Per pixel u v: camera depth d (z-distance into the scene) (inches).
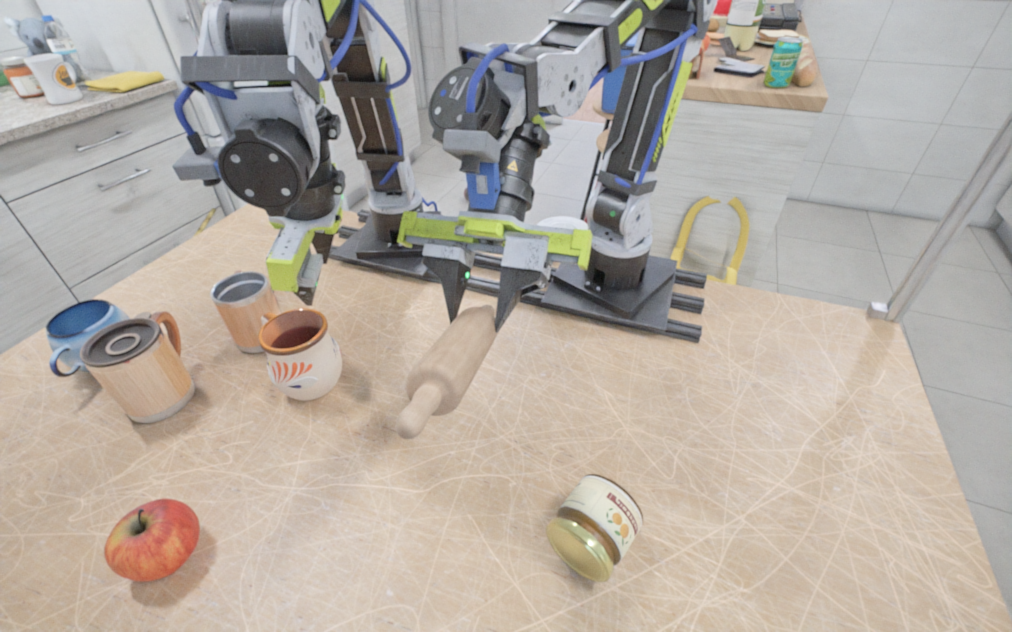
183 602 17.72
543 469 21.56
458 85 15.69
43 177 54.60
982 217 95.31
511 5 133.78
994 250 89.96
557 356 26.99
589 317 29.30
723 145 55.62
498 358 26.99
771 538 18.98
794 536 19.01
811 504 20.01
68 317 26.54
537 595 17.61
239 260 35.41
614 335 28.20
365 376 26.18
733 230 60.99
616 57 18.21
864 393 24.43
